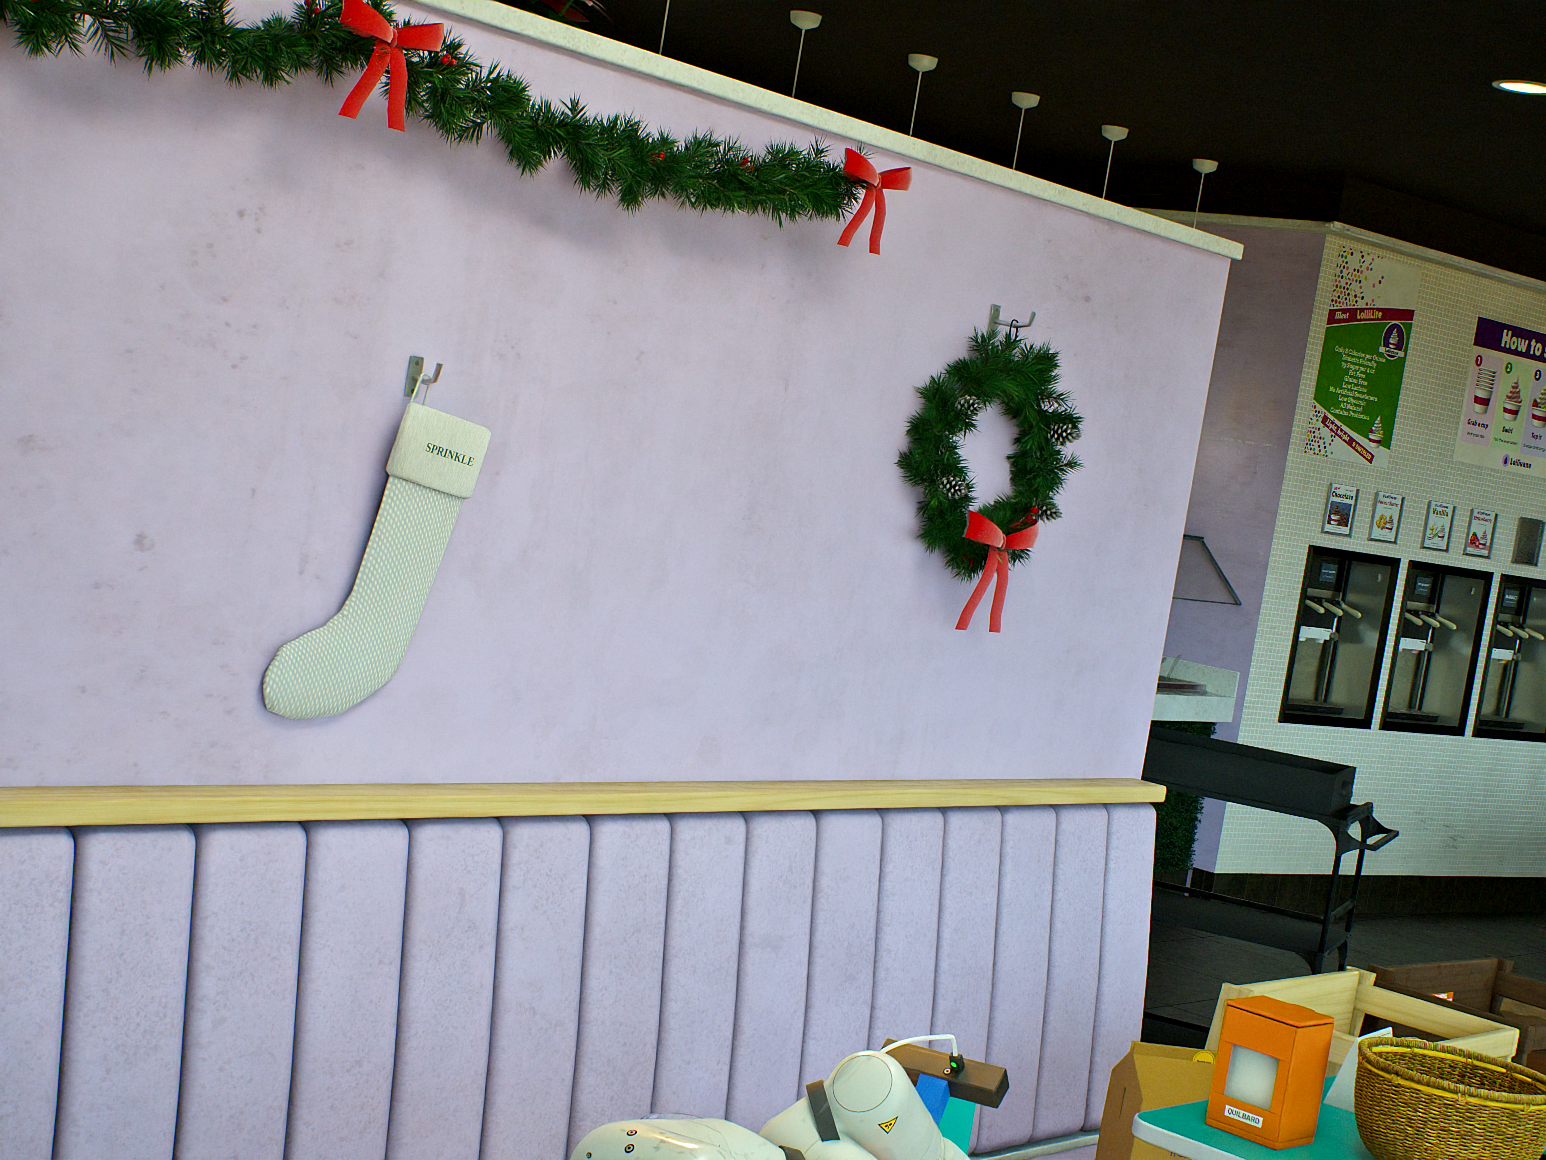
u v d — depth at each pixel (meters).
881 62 8.337
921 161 3.773
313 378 2.966
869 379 3.767
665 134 3.349
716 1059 3.573
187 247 2.800
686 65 3.337
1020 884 4.151
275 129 2.865
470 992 3.194
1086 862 4.304
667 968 3.496
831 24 7.734
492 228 3.142
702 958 3.539
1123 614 4.422
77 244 2.693
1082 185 10.036
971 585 4.056
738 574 3.611
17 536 2.696
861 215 3.497
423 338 3.085
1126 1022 4.430
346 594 3.059
